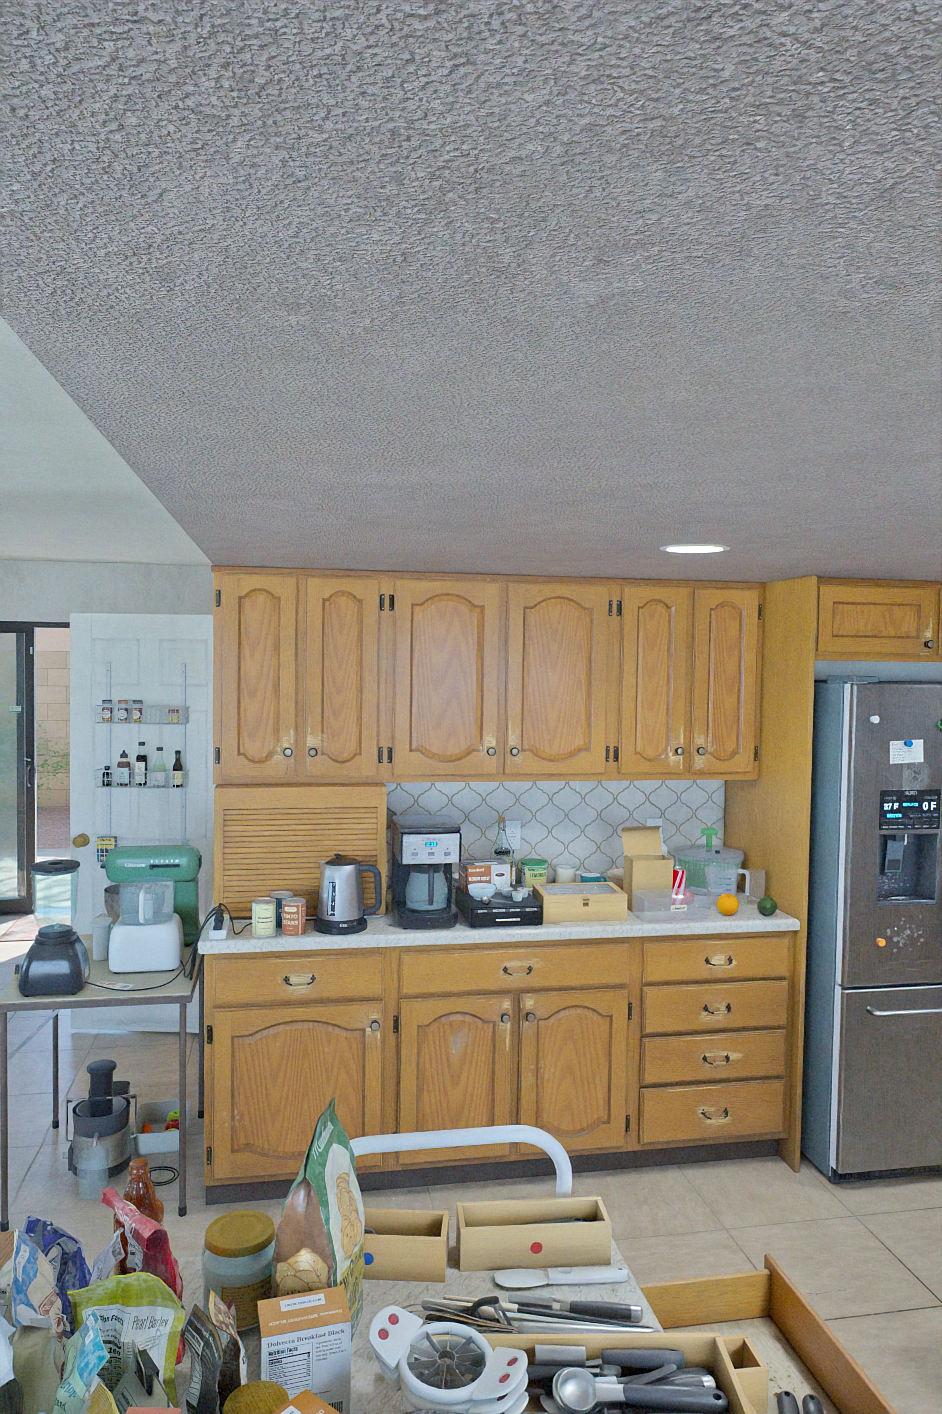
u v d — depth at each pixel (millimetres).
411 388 1126
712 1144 3600
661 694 3711
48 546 5776
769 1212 3275
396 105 548
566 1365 1217
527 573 3563
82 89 537
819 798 3517
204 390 1148
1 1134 3085
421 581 3520
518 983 3336
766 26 475
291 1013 3197
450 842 3292
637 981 3437
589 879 3722
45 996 3107
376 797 3449
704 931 3438
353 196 657
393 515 2145
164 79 526
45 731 11522
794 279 789
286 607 3436
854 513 2017
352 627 3484
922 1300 2834
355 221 695
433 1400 1082
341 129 574
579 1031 3387
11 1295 1084
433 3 462
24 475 3446
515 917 3345
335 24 478
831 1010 3430
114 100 547
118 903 3595
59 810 11395
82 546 5748
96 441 2871
